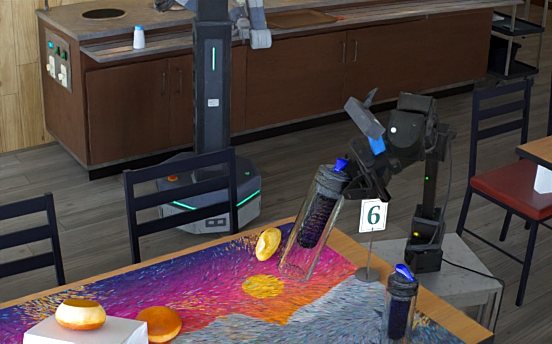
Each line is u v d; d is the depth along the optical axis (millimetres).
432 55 5260
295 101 4687
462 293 2094
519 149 2855
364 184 1380
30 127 4554
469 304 2122
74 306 1545
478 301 2126
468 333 1799
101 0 4455
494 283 2135
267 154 4576
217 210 2569
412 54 5111
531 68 5901
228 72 3399
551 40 7386
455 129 5035
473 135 3210
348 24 4719
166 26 3999
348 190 1370
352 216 3903
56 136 4426
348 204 4022
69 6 4317
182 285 1964
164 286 1957
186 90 4214
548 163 2747
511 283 3353
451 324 1833
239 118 4495
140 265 2046
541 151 2832
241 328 1806
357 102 1381
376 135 1309
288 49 4503
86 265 3413
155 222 2450
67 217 3810
